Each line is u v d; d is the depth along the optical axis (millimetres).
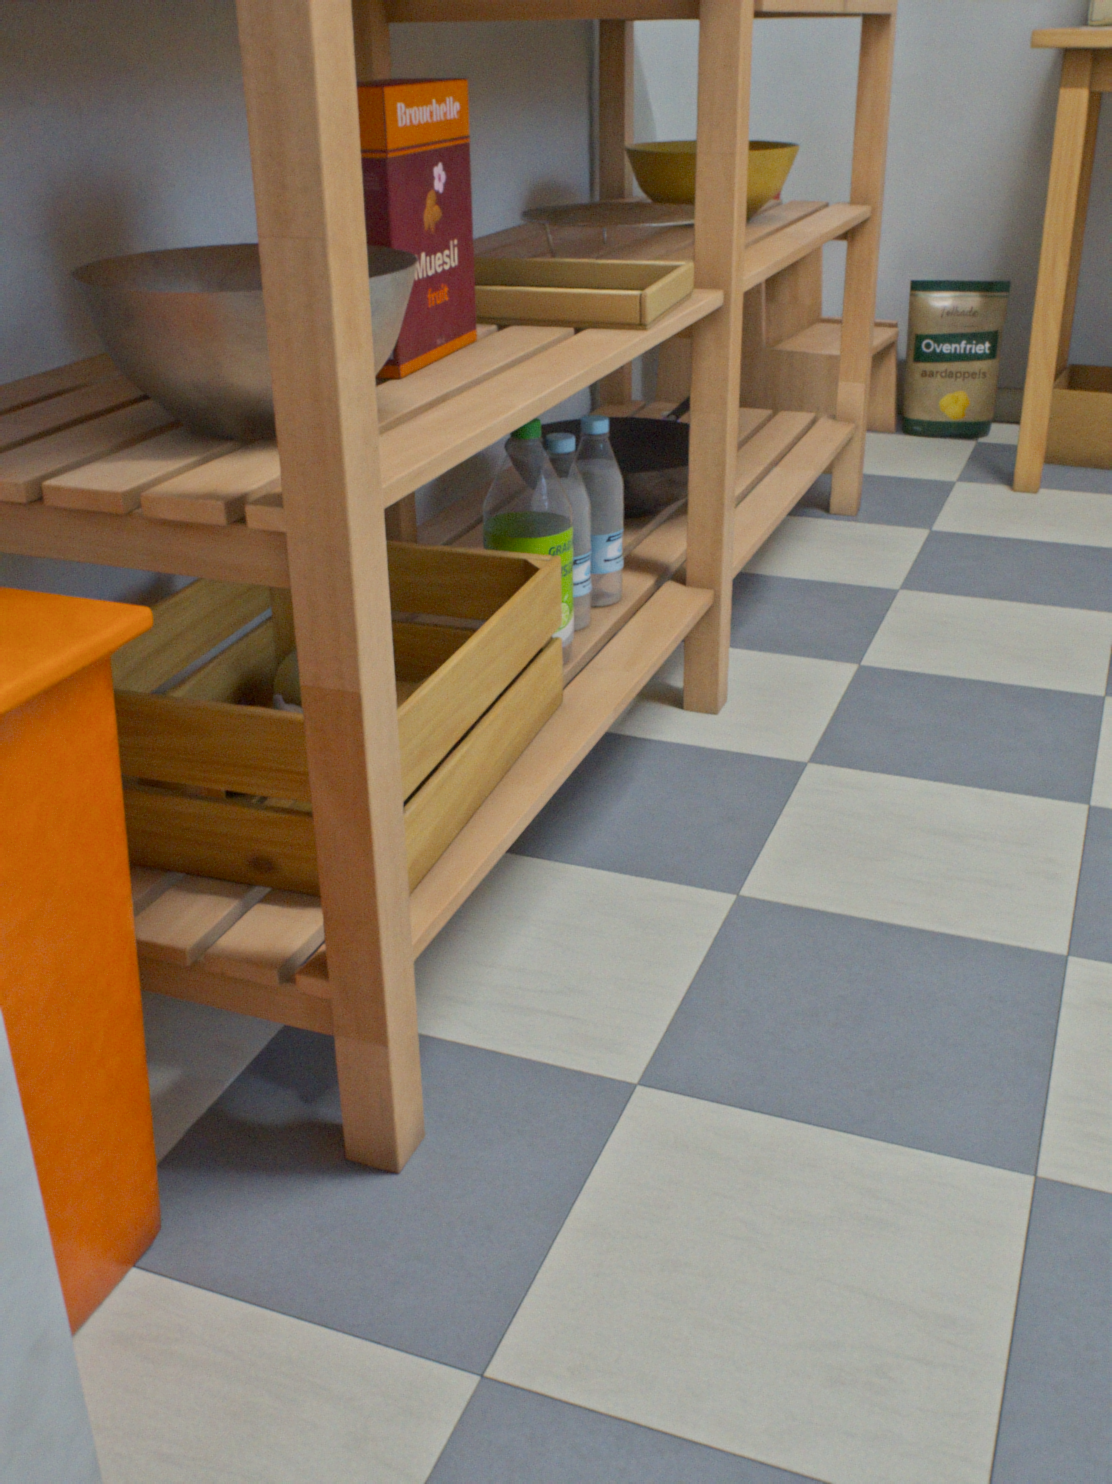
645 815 1589
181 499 919
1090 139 2750
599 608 1698
